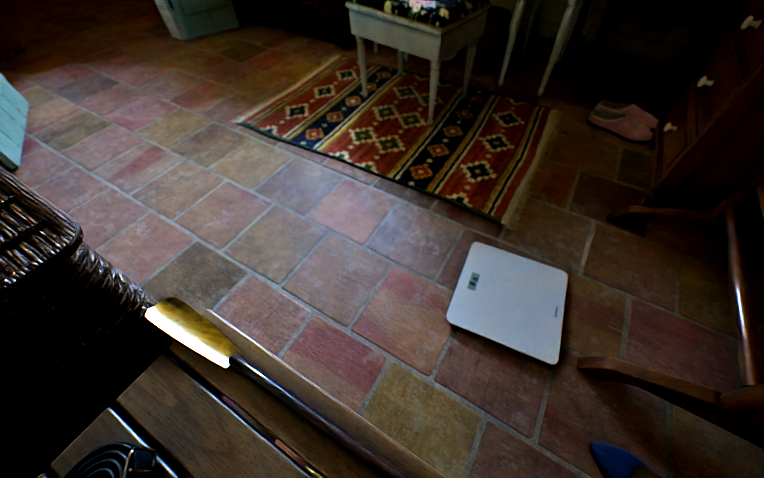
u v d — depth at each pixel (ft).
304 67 6.172
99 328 1.455
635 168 4.228
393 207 3.807
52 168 4.292
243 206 3.827
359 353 2.721
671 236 3.500
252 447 1.167
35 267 1.130
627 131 4.533
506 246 3.428
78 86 5.739
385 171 4.179
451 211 3.755
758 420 2.017
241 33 7.284
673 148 3.486
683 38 5.160
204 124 4.942
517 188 3.962
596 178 4.105
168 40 7.060
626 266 3.259
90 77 5.956
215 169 4.260
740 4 4.217
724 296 3.040
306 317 2.929
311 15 6.541
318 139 4.636
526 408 2.450
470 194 3.899
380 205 3.822
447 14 3.727
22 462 1.390
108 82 5.826
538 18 5.974
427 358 2.690
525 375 2.601
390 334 2.822
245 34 7.244
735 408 1.979
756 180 2.666
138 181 4.116
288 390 1.287
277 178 4.141
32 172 4.242
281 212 3.760
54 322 1.275
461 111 5.094
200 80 5.857
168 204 3.853
